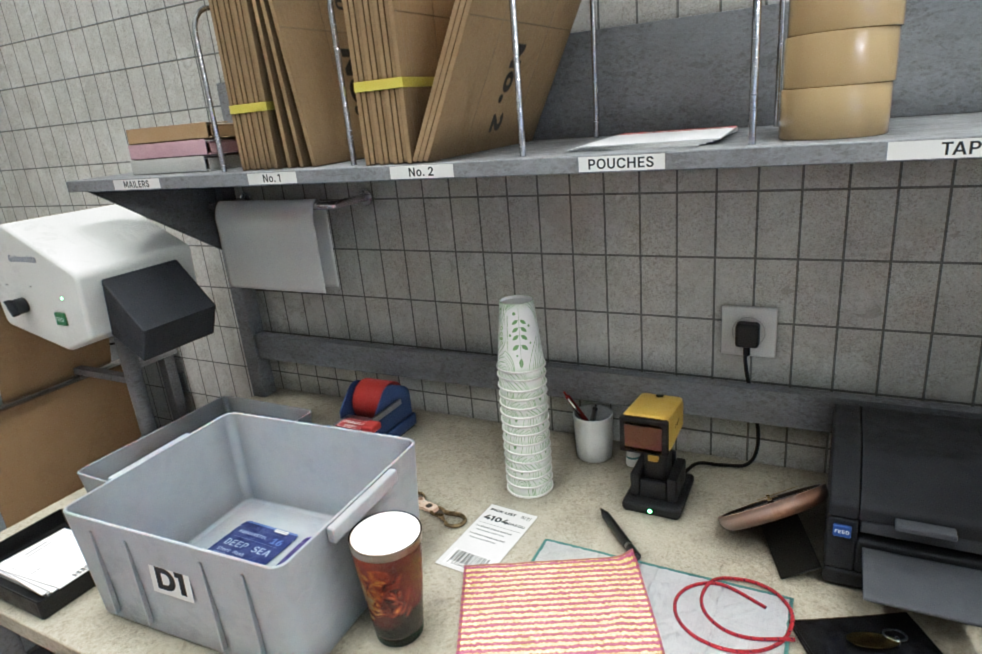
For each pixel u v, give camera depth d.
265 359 1.580
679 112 0.992
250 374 1.584
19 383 1.373
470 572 0.917
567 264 1.171
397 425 1.315
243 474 1.128
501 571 0.915
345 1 0.806
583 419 1.182
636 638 0.780
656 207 1.066
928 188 0.889
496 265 1.240
